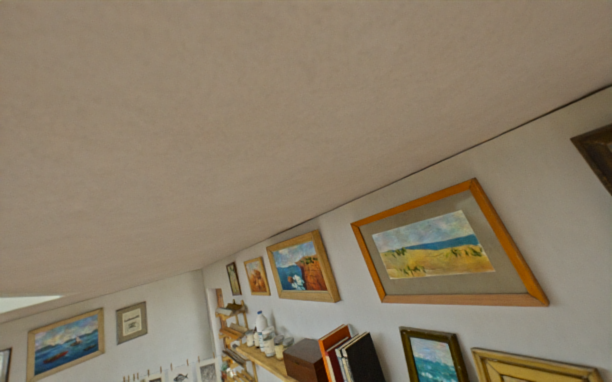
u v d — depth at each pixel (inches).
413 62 8.51
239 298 95.13
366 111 11.09
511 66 10.90
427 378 29.85
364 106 10.58
